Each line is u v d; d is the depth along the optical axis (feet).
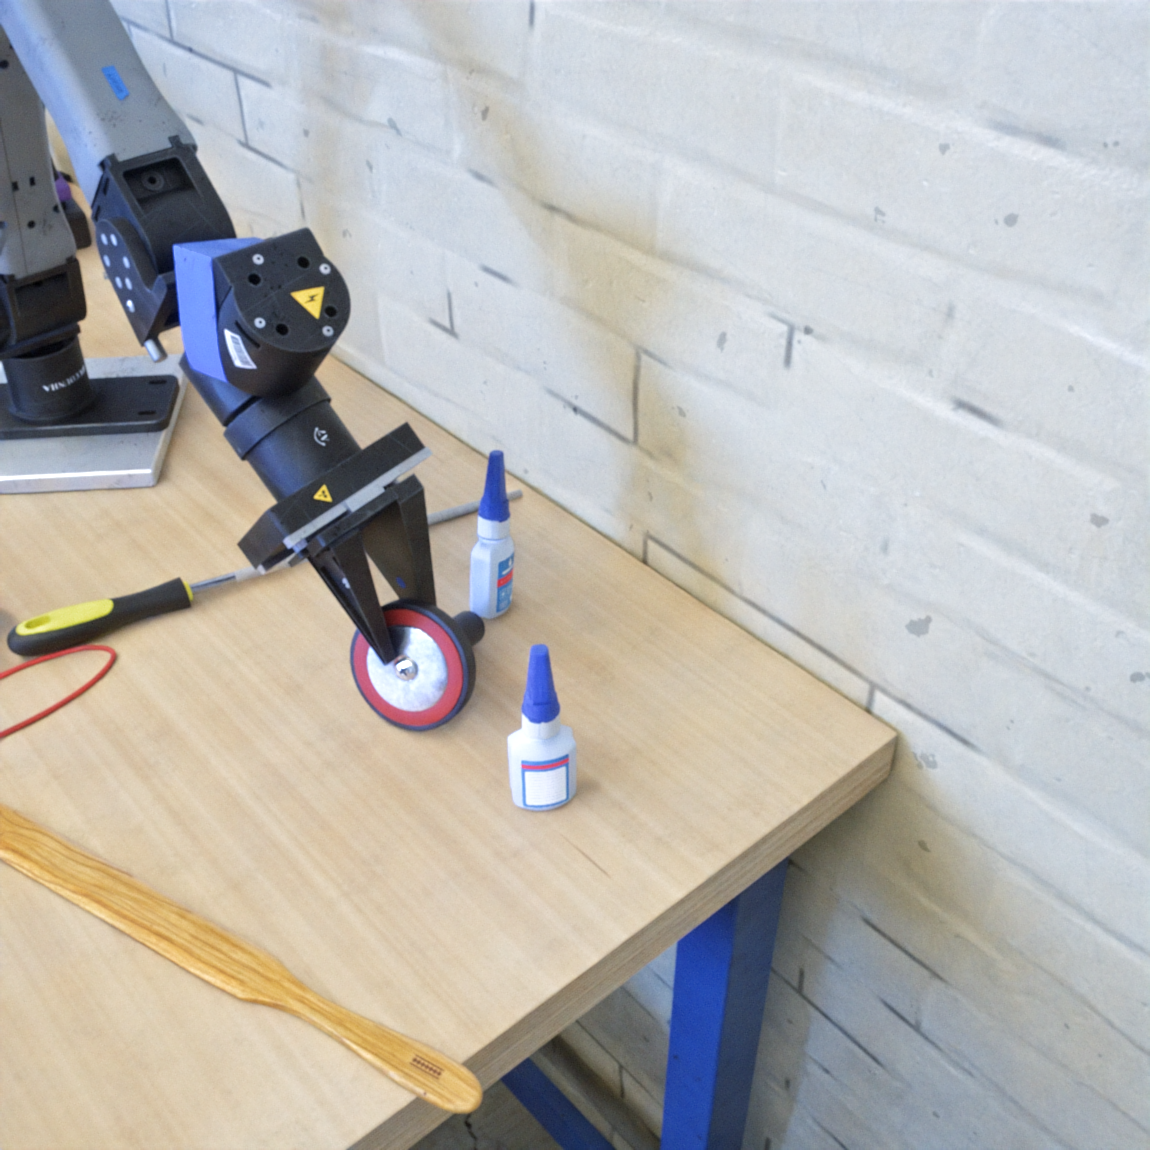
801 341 2.322
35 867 2.253
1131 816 2.188
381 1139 1.930
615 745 2.516
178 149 2.289
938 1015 2.844
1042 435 2.010
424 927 2.181
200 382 2.306
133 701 2.612
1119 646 2.063
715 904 2.338
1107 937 2.348
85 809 2.385
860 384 2.257
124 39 2.310
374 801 2.403
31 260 2.964
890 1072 3.086
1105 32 1.669
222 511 3.133
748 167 2.245
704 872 2.272
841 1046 3.207
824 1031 3.239
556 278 2.797
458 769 2.467
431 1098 1.913
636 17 2.297
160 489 3.208
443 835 2.339
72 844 2.297
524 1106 4.453
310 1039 2.013
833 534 2.467
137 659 2.712
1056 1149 2.717
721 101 2.228
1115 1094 2.504
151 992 2.078
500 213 2.854
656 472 2.812
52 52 2.245
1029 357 1.969
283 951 2.142
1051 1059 2.610
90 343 3.810
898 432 2.236
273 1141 1.880
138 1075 1.962
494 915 2.200
